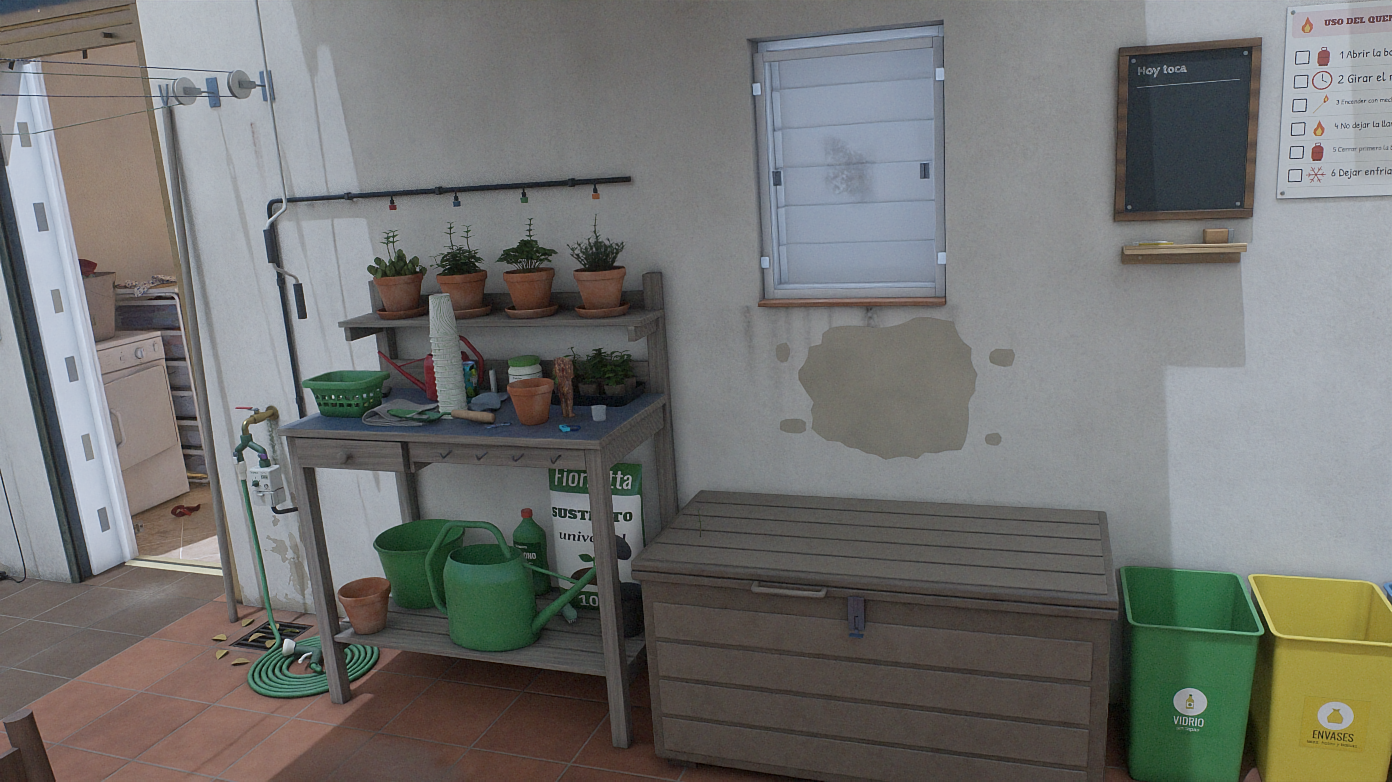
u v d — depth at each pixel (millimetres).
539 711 2837
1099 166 2370
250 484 3514
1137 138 2317
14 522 4002
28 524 3975
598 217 2828
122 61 5383
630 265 2831
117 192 5383
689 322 2815
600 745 2653
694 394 2864
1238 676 2204
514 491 3149
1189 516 2497
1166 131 2293
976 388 2596
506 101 2833
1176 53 2247
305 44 3005
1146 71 2277
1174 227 2349
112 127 5341
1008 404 2579
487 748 2670
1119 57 2282
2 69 3621
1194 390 2422
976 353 2574
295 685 3042
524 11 2750
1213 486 2461
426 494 3266
